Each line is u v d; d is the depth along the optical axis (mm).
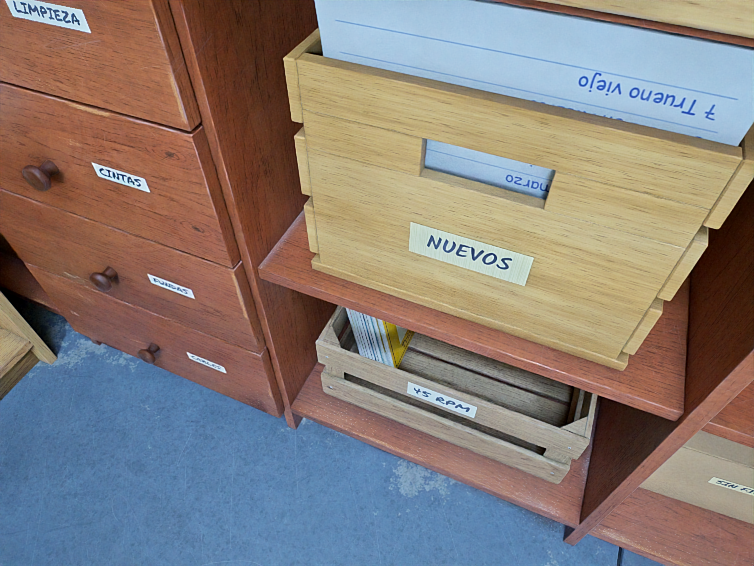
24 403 982
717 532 754
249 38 479
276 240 652
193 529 839
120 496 872
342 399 889
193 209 544
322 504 865
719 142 353
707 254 588
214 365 832
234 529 839
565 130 377
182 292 692
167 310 754
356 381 907
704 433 691
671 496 783
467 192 453
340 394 869
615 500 664
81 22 418
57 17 425
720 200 366
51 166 589
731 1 226
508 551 819
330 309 923
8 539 826
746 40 266
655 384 526
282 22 520
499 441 773
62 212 669
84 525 841
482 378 911
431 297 576
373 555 815
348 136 462
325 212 546
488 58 374
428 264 539
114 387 1005
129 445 930
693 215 384
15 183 665
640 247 422
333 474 898
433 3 357
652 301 457
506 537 832
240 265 611
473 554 816
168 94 438
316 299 844
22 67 490
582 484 800
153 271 684
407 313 584
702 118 346
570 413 845
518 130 392
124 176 552
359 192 505
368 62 418
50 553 814
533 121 382
